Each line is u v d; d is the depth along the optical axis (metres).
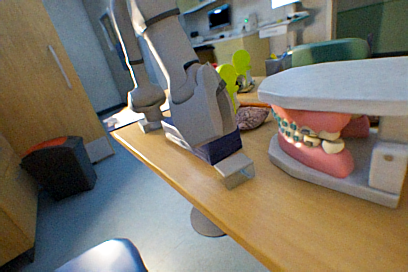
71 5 3.668
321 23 2.456
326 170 0.287
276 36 2.959
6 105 1.726
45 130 1.926
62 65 1.906
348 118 0.245
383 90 0.212
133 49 0.569
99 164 2.234
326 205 0.267
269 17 2.918
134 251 0.576
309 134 0.284
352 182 0.266
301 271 0.206
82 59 3.934
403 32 2.922
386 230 0.222
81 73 3.970
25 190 1.492
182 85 0.320
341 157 0.269
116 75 4.093
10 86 1.718
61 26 3.641
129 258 0.553
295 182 0.316
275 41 3.003
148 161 0.492
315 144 0.293
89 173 1.819
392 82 0.225
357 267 0.198
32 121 1.853
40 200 1.855
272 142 0.398
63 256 1.222
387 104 0.197
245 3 3.114
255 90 0.801
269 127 0.498
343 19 3.388
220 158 0.413
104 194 1.700
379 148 0.226
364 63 0.311
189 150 0.474
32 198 1.541
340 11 3.374
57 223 1.509
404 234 0.214
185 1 3.619
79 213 1.553
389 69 0.263
